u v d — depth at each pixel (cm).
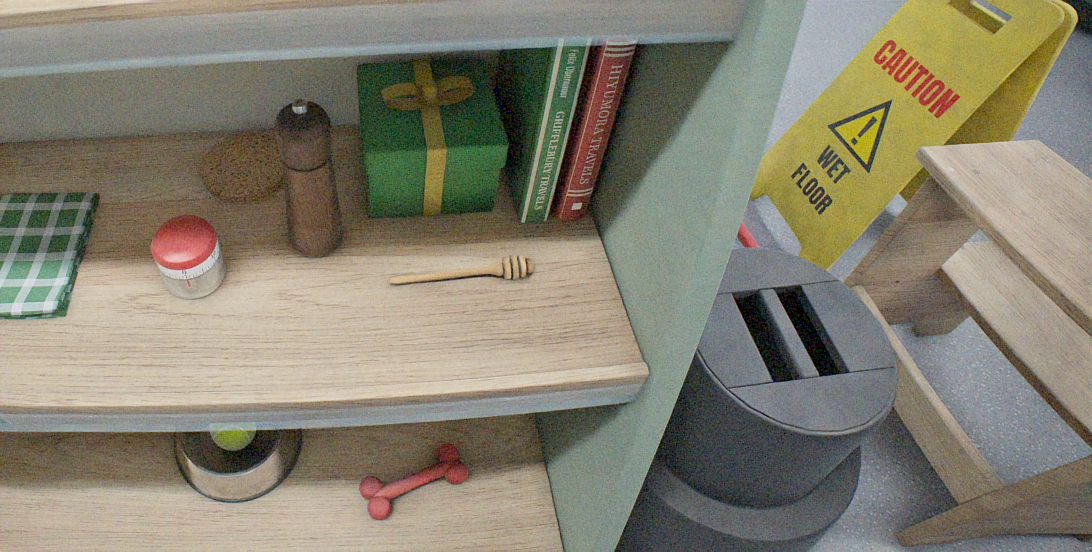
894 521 91.4
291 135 54.5
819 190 123.2
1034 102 163.0
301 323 59.6
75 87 73.3
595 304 60.1
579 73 54.4
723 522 75.7
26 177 73.7
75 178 73.5
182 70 72.6
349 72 74.1
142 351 57.4
